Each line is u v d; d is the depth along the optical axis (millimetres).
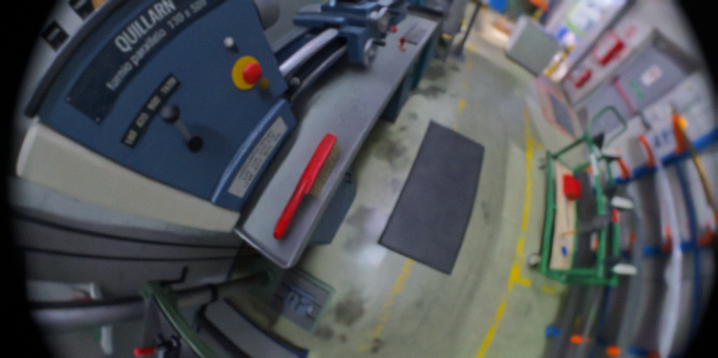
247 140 298
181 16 80
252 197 421
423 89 1614
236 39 169
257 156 332
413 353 869
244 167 307
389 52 634
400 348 887
